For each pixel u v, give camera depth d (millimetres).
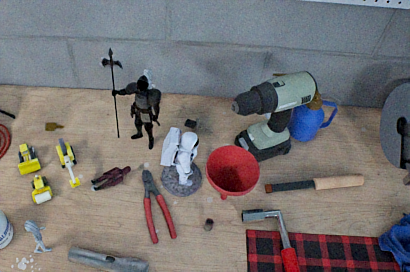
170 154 742
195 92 999
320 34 800
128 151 897
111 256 712
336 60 850
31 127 956
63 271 724
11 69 1011
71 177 806
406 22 742
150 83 903
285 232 725
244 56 880
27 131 948
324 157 861
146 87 758
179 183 827
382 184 807
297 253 722
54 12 845
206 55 894
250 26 811
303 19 777
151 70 881
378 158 851
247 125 930
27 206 816
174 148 724
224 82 957
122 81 1000
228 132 919
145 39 878
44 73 1009
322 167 844
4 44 940
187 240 754
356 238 733
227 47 866
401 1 682
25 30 896
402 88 758
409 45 785
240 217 779
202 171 854
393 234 709
